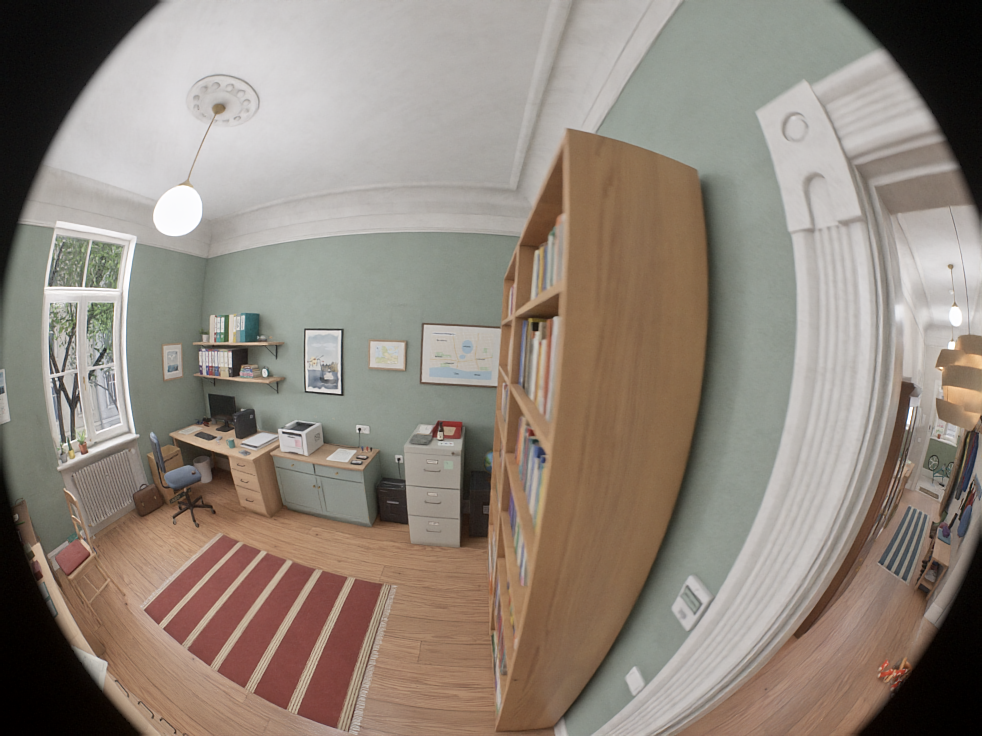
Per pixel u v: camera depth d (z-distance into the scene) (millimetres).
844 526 163
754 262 356
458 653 1280
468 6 504
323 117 1147
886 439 137
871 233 113
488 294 2745
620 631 623
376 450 2816
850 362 175
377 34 599
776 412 320
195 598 871
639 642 516
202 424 2438
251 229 2395
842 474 169
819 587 166
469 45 758
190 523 1564
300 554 1871
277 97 808
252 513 2165
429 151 1768
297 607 1310
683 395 492
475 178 2223
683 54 323
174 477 1539
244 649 754
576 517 511
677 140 494
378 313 2697
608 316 462
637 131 671
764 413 346
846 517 161
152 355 1675
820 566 171
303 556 1861
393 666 1090
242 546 1658
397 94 1089
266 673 678
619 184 430
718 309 467
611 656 614
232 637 784
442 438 2427
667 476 515
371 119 1289
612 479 504
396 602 1650
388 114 1268
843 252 165
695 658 300
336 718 596
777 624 185
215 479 2467
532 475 827
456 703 897
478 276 2715
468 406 2881
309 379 2718
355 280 2632
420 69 906
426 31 638
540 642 571
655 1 266
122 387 1285
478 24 619
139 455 1404
